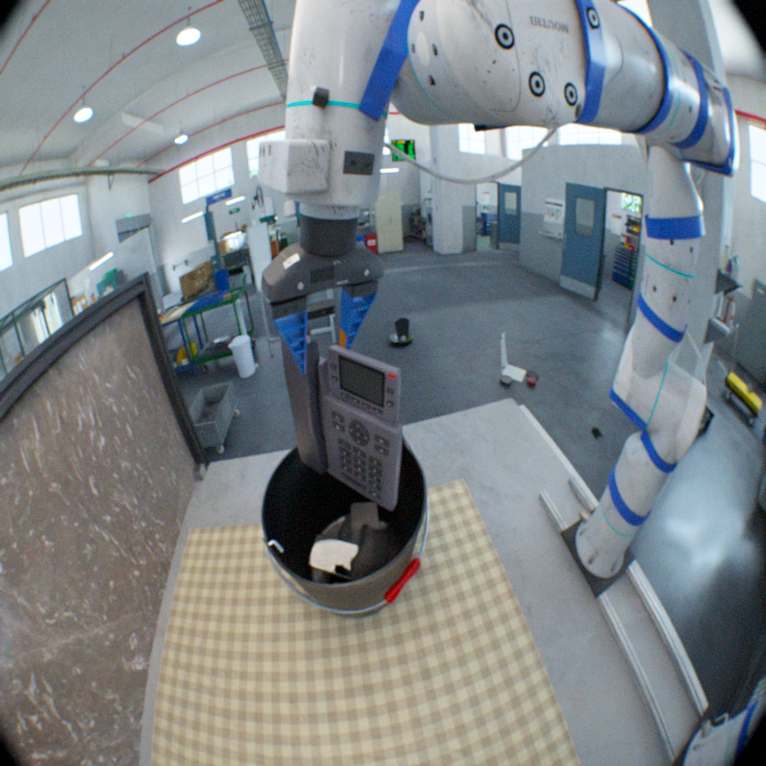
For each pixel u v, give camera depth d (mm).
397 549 595
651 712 146
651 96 72
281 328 279
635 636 300
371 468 380
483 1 58
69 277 4689
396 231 8884
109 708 169
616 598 391
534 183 5862
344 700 375
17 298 2464
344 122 172
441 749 285
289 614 516
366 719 345
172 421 740
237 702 347
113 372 473
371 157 200
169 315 3326
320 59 141
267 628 486
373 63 151
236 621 489
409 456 574
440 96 134
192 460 833
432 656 431
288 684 394
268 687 384
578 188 4192
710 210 885
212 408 2546
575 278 4999
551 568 514
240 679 387
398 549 596
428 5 85
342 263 271
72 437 313
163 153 8438
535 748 234
